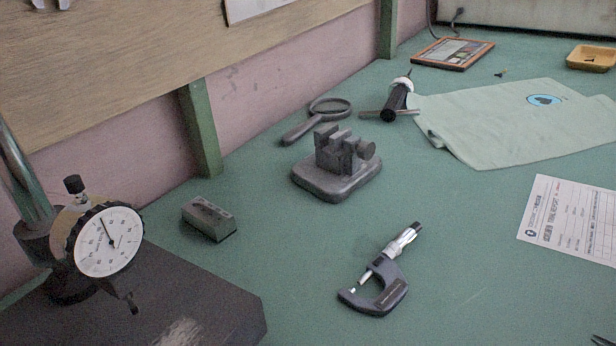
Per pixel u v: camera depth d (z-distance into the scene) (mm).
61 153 483
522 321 391
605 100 712
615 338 370
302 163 612
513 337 378
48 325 359
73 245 262
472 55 952
